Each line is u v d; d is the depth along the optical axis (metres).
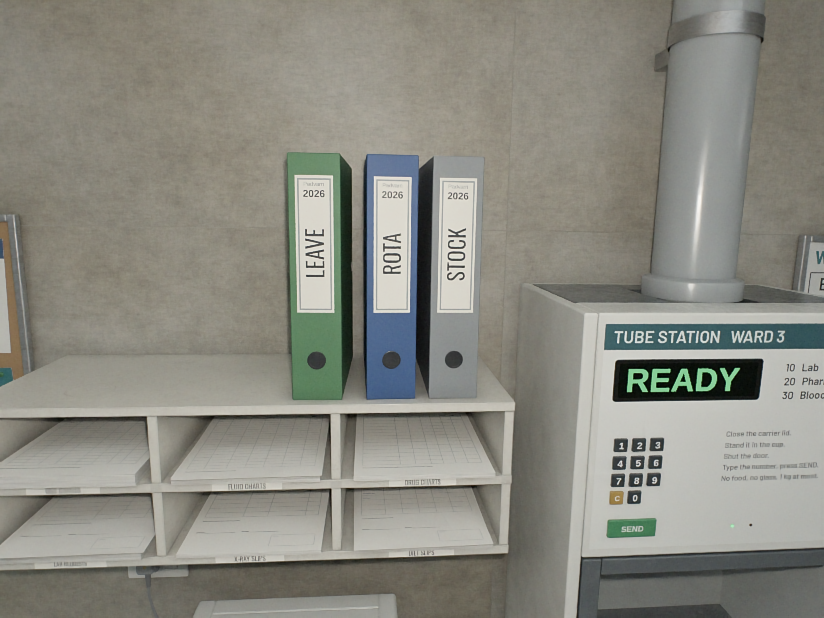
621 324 0.777
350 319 0.995
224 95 1.004
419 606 1.209
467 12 1.014
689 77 0.862
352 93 1.021
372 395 0.827
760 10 0.834
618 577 1.212
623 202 1.096
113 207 1.021
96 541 0.832
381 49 1.012
